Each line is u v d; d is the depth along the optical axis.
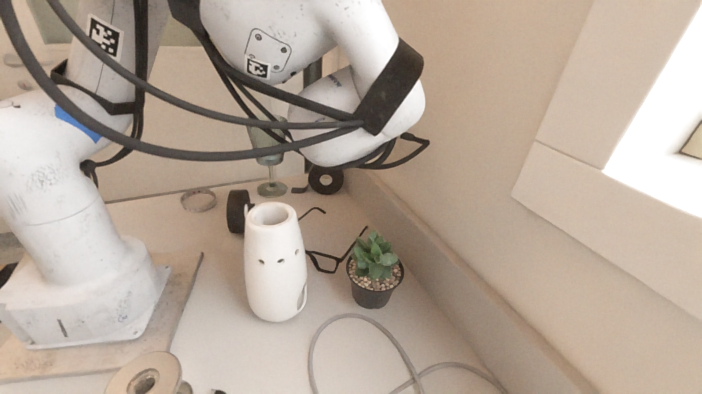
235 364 0.374
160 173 1.620
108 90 0.344
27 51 0.141
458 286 0.419
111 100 0.349
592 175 0.245
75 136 0.303
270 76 0.236
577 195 0.258
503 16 0.308
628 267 0.233
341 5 0.193
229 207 0.527
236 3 0.195
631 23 0.206
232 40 0.212
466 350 0.416
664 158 0.277
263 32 0.204
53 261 0.320
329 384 0.364
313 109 0.234
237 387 0.352
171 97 0.167
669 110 0.233
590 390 0.287
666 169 0.254
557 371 0.303
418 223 0.489
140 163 1.550
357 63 0.215
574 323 0.298
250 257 0.362
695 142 0.283
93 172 0.372
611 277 0.261
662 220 0.210
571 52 0.258
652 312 0.238
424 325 0.444
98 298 0.344
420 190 0.493
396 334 0.428
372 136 0.252
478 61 0.346
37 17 1.149
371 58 0.211
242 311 0.437
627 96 0.215
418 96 0.242
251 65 0.224
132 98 0.363
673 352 0.231
